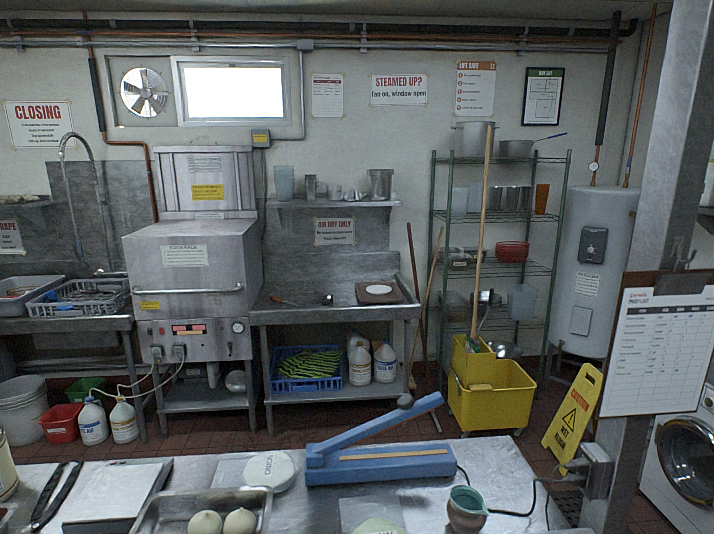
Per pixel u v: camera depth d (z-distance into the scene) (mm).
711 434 1771
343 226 3068
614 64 2912
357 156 2940
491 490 1142
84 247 2952
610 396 819
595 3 2490
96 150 2782
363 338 3051
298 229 3048
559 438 2466
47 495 1126
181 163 2777
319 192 2988
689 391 832
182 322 2446
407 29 2670
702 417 1845
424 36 2696
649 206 785
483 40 2797
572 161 3082
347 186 2993
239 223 2704
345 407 3023
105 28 2588
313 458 1137
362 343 2767
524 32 2735
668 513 2046
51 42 2524
